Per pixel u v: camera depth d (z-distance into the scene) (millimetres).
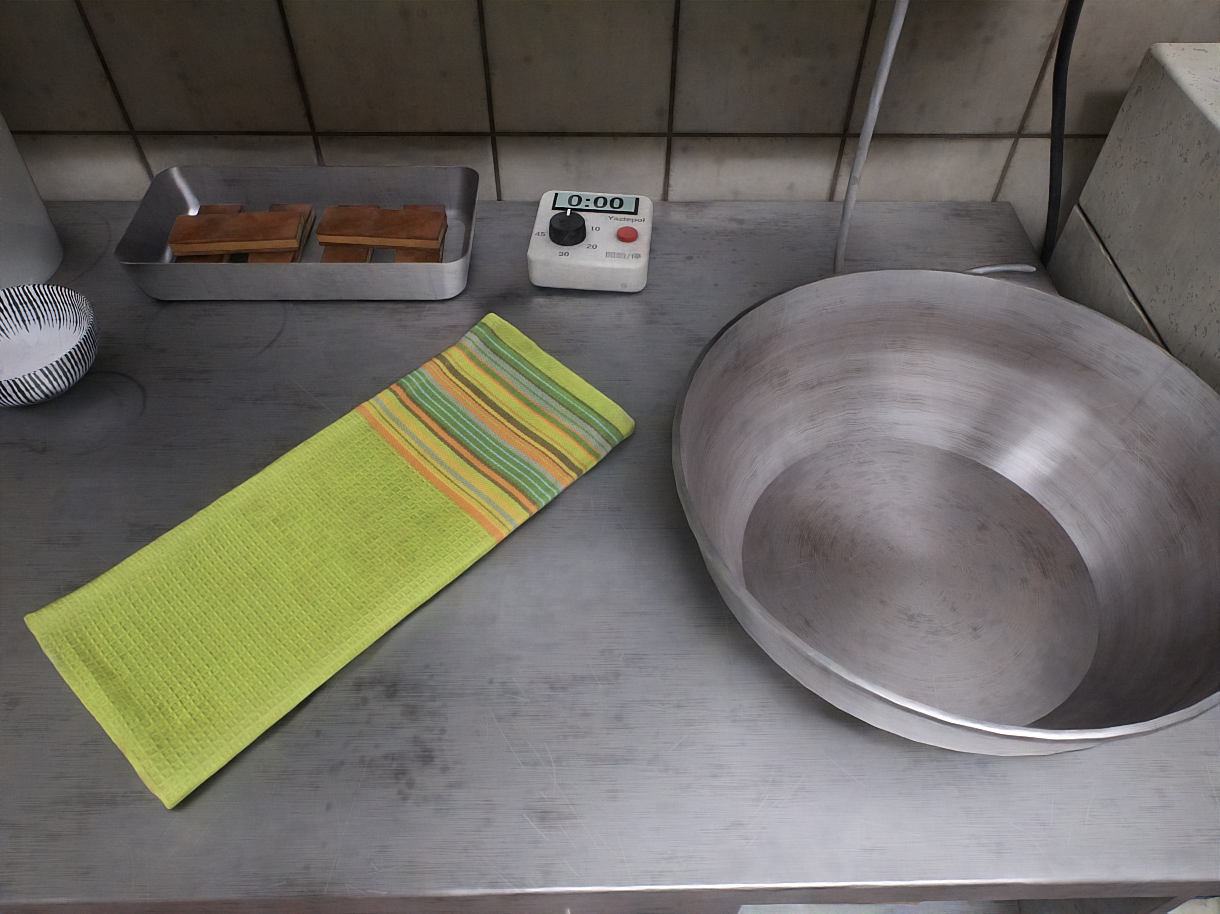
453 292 718
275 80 734
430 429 619
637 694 507
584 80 741
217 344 689
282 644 509
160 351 683
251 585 535
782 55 728
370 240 733
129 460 612
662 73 738
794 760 484
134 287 731
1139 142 686
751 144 787
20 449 617
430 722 494
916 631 533
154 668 498
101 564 557
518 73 735
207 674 497
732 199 829
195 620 519
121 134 769
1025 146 795
